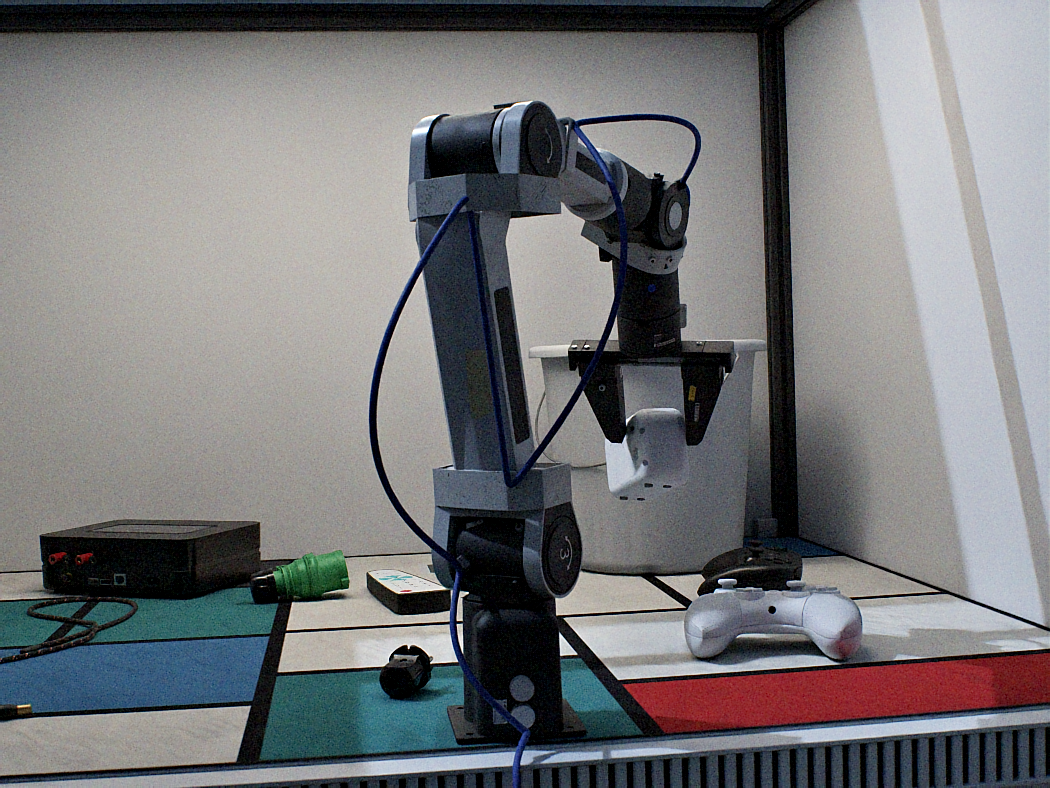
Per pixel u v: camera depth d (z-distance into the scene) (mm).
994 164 1266
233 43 1771
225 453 1777
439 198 880
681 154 1860
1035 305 1200
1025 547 1231
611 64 1844
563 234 1837
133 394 1759
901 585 1443
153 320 1761
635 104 1849
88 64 1745
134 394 1759
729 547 1593
